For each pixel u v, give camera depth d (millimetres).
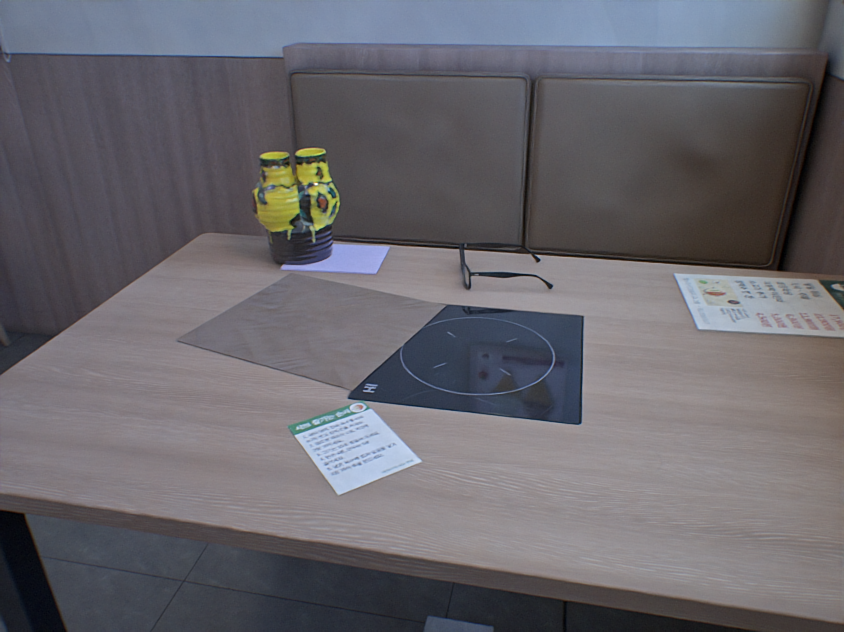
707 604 620
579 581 641
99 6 2006
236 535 710
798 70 1570
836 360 986
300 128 1836
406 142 1786
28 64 2135
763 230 1704
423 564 672
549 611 1484
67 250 2425
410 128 1769
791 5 1652
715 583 637
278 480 770
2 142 2281
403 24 1854
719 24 1701
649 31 1739
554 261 1321
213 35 1975
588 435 837
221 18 1948
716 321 1090
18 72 2155
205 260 1345
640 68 1636
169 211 2267
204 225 2263
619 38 1761
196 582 1564
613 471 778
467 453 809
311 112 1806
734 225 1710
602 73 1658
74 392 934
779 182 1646
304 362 995
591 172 1724
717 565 656
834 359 989
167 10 1970
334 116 1796
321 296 1191
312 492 752
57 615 995
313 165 1248
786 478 764
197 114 2093
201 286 1237
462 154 1775
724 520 708
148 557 1632
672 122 1628
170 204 2254
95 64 2089
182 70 2041
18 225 2420
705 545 678
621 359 995
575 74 1642
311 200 1258
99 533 1702
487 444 824
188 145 2146
